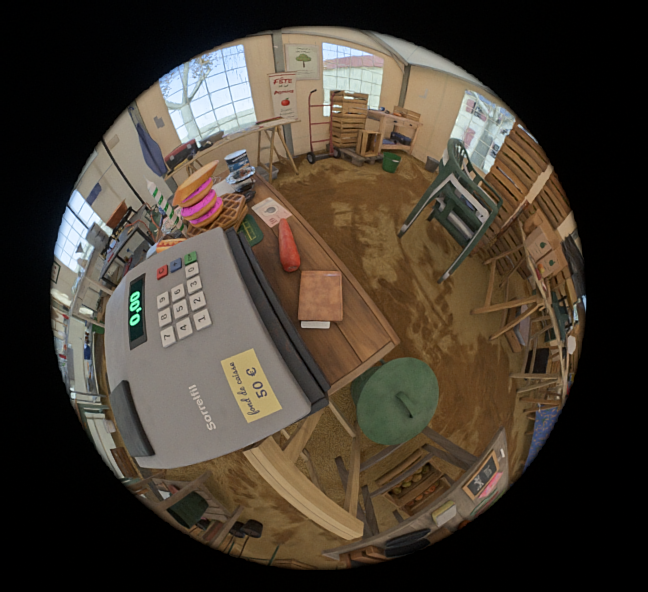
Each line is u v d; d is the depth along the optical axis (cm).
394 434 42.1
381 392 48.6
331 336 28.9
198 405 11.5
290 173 175.4
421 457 58.6
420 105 111.0
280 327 20.1
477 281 115.6
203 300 16.9
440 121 111.8
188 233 32.6
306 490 19.5
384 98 127.0
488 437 55.5
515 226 74.1
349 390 90.8
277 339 19.5
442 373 89.7
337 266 34.0
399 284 115.2
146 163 63.9
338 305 29.0
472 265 122.5
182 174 121.5
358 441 60.9
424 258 123.9
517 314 85.9
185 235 37.2
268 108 107.7
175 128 61.6
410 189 164.4
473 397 77.8
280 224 35.1
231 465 66.6
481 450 51.2
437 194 75.7
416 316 106.1
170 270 17.3
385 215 142.1
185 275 18.1
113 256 73.9
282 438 79.0
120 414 5.6
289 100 102.8
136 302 13.5
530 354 70.5
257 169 171.8
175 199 21.4
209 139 90.0
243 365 15.2
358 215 141.2
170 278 17.2
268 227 38.5
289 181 166.9
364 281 116.4
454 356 93.2
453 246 130.4
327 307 28.9
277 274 33.5
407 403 42.4
